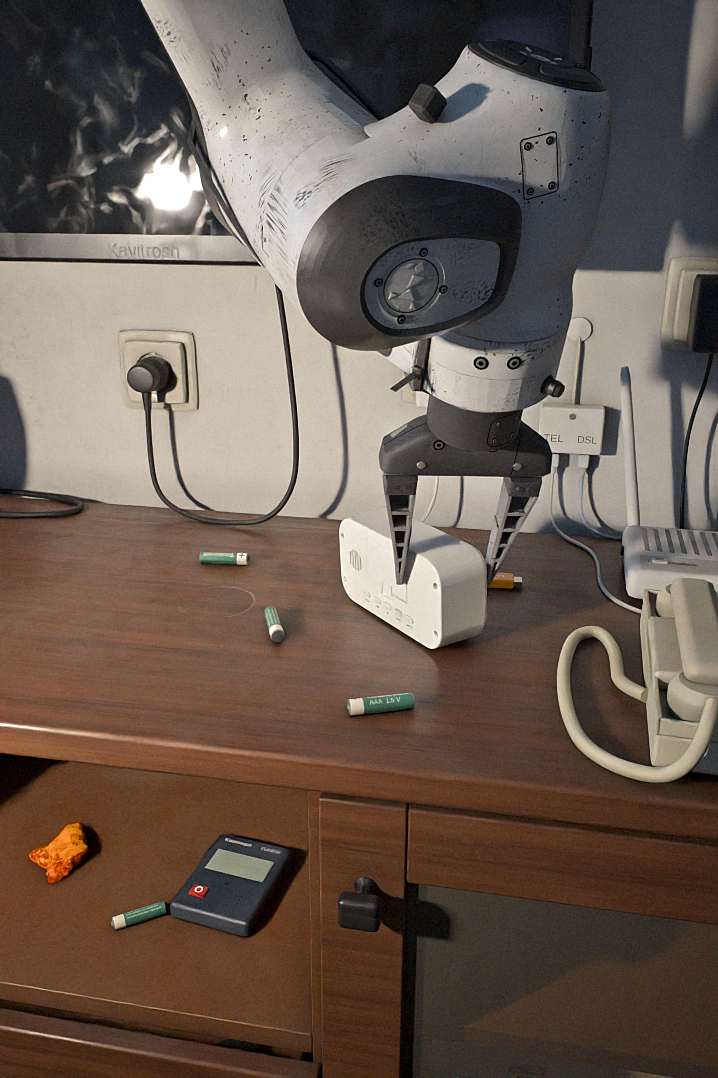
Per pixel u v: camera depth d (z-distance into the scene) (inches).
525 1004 26.08
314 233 16.14
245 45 17.59
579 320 33.75
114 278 36.66
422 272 16.66
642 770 20.70
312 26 28.28
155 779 37.08
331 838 22.37
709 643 22.04
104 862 32.52
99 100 30.24
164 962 28.34
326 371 36.34
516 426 22.29
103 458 39.52
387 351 21.81
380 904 21.73
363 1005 24.07
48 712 23.53
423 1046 34.43
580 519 36.48
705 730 20.13
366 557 28.29
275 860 31.73
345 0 27.86
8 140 31.26
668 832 20.55
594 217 18.55
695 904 21.07
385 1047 24.44
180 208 30.96
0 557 33.31
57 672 25.46
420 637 26.86
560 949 27.97
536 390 20.70
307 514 38.63
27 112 30.81
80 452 39.63
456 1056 31.48
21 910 30.35
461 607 26.02
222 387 37.39
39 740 23.03
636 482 33.01
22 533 35.61
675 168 31.55
